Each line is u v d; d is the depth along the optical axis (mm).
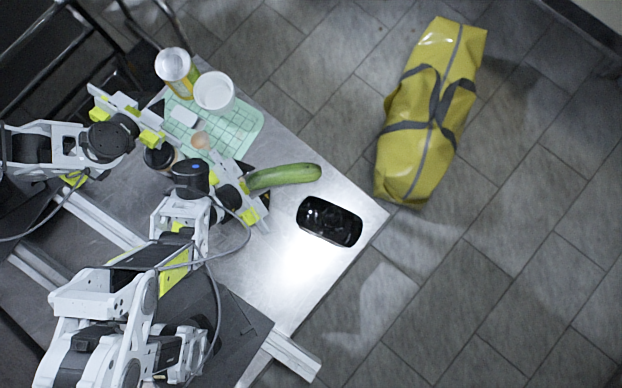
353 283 1675
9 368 698
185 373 582
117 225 780
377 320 1650
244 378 770
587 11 1673
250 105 861
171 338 504
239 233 816
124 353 366
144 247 529
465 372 1614
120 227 780
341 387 1608
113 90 1529
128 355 373
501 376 1610
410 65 1565
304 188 830
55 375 341
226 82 828
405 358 1624
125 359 367
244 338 728
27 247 784
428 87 1513
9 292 801
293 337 1643
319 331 1645
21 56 1455
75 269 807
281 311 790
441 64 1497
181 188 594
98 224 781
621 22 1662
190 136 848
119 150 591
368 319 1651
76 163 590
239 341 728
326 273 802
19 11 1303
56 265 793
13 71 1446
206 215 610
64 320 378
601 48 1664
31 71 1445
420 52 1545
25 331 789
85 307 350
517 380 1607
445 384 1607
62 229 821
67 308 350
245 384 769
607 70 1727
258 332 739
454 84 1435
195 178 596
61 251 813
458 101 1528
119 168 841
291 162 840
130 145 606
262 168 838
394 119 1538
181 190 608
